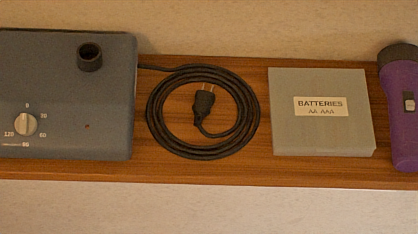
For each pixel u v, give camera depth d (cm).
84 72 104.5
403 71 107.1
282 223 156.9
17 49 106.2
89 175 103.3
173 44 113.2
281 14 107.9
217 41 112.6
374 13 107.6
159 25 110.0
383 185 104.6
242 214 154.1
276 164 105.0
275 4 106.4
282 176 104.1
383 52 110.0
